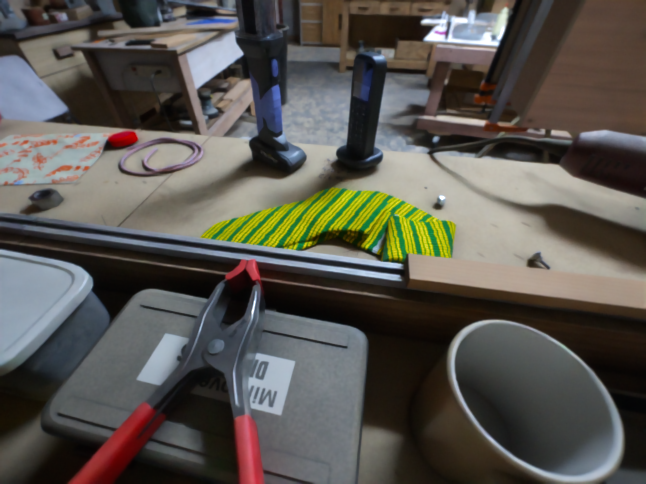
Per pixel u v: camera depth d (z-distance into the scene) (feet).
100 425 0.544
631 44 2.703
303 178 1.508
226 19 6.630
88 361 0.631
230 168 1.579
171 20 6.421
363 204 1.244
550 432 0.554
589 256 1.111
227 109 6.702
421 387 0.657
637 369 0.762
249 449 0.450
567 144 1.246
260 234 1.152
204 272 0.795
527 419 0.620
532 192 1.422
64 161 1.619
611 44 2.735
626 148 1.105
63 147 1.742
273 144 1.499
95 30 5.724
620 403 0.704
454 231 1.150
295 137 8.511
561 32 3.027
